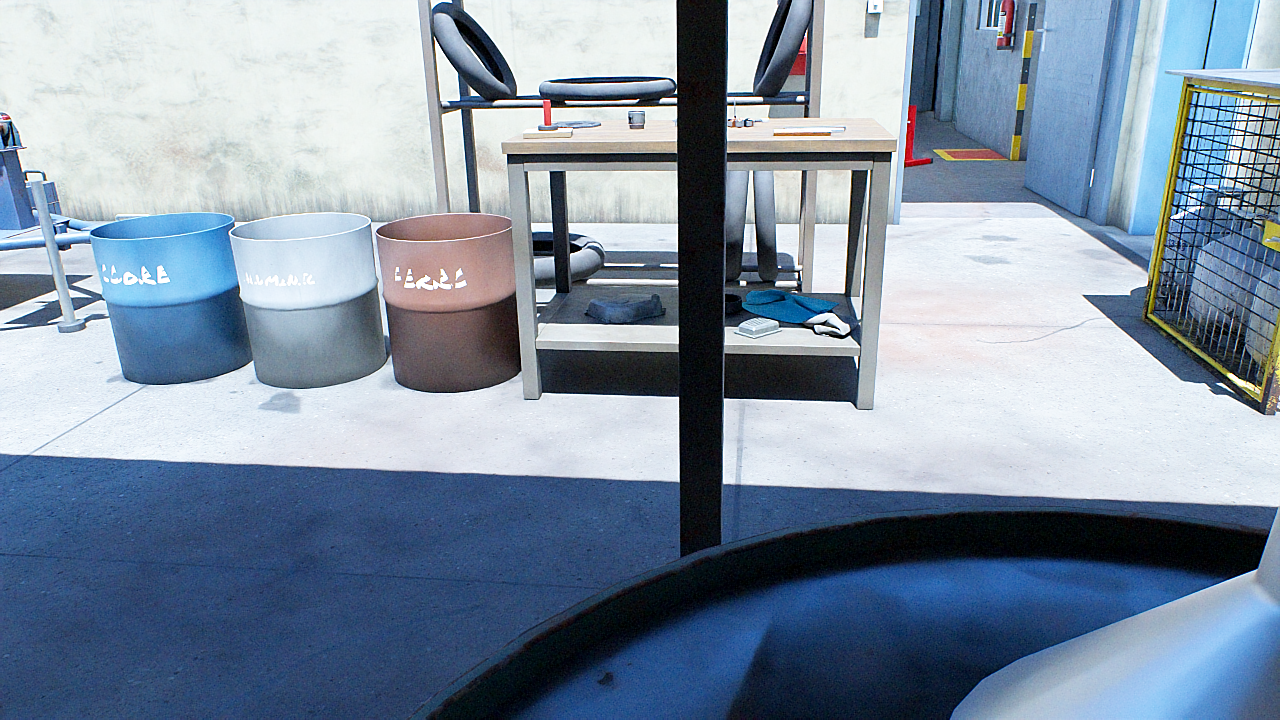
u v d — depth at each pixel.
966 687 0.340
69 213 5.861
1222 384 2.856
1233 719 0.222
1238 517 2.102
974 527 0.431
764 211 3.415
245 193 5.656
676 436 2.586
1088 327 3.408
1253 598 0.234
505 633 1.759
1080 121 5.256
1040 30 5.789
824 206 5.220
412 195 5.519
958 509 0.432
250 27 5.297
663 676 0.349
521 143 2.579
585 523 2.143
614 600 0.372
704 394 1.238
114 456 2.546
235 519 2.199
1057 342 3.259
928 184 6.448
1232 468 2.328
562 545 2.054
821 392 2.869
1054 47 5.693
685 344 1.217
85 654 1.728
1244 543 0.408
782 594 0.398
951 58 10.149
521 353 2.814
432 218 3.160
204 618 1.827
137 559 2.040
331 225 3.251
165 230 3.300
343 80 5.332
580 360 3.196
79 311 3.916
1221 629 0.236
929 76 11.494
